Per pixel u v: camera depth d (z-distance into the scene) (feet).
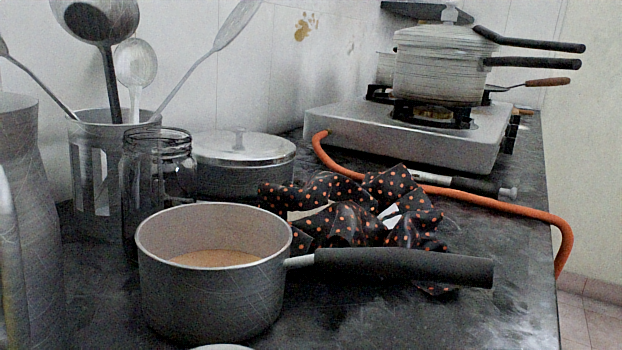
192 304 1.121
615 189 6.497
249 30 3.017
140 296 1.366
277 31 3.341
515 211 2.303
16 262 0.733
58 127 1.910
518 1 6.460
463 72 2.829
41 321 0.968
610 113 6.306
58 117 1.901
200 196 2.198
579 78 6.372
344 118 3.059
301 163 2.902
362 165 2.979
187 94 2.596
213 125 2.879
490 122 3.381
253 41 3.086
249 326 1.197
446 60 2.807
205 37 2.633
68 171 1.998
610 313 6.594
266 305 1.216
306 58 3.859
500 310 1.459
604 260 6.779
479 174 2.756
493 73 6.829
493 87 4.578
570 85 6.441
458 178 2.602
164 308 1.152
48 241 0.959
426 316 1.392
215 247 1.531
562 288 7.111
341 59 4.566
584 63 6.304
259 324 1.220
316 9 3.836
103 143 1.596
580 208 6.758
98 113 1.850
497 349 1.268
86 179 1.643
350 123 3.044
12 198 0.715
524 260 1.824
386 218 1.863
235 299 1.138
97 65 2.019
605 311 6.635
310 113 3.163
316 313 1.359
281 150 2.336
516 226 2.172
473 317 1.408
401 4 5.183
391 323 1.343
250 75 3.140
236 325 1.169
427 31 2.810
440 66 2.825
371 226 1.673
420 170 2.982
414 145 2.883
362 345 1.235
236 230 1.516
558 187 6.824
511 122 4.248
